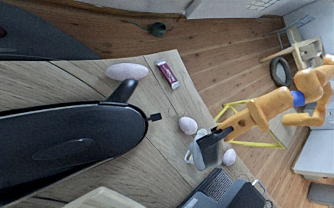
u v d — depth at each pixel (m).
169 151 0.399
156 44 0.930
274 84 2.350
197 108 0.528
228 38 1.645
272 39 2.512
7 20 0.591
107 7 0.719
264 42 2.291
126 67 0.312
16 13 0.603
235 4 1.283
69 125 0.186
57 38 0.632
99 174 0.287
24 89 0.257
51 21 0.636
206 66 1.338
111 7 0.728
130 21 0.809
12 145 0.169
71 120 0.188
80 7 0.684
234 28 1.751
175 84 0.455
